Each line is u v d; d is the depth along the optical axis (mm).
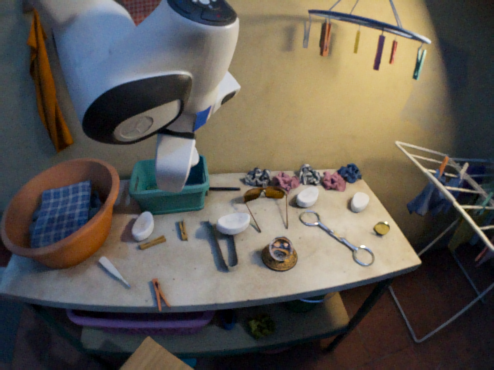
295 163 950
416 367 1008
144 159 820
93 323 647
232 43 214
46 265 491
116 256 582
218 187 817
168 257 603
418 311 1298
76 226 541
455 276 1495
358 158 990
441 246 1712
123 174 836
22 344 839
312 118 847
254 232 696
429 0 602
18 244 450
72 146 722
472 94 876
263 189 791
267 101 783
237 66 697
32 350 841
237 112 788
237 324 938
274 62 708
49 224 531
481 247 1694
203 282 559
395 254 655
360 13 636
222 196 805
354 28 667
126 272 550
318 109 830
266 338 898
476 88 857
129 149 785
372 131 921
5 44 426
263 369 1054
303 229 717
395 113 886
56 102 597
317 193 804
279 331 924
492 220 1580
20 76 515
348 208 803
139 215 707
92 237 530
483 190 829
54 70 554
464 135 1026
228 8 192
